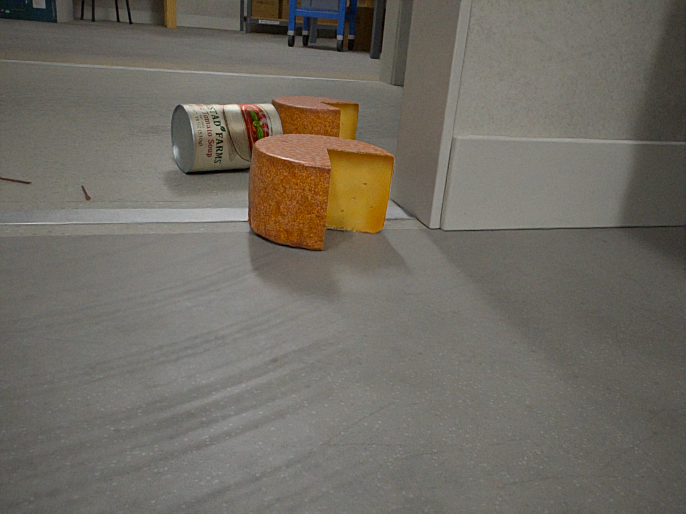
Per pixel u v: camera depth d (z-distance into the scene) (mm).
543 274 533
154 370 345
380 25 3211
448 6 568
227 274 477
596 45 606
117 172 726
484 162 604
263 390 335
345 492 269
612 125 646
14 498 250
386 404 333
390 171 573
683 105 664
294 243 535
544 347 409
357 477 278
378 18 3194
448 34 570
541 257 574
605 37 606
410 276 504
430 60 607
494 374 371
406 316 435
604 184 657
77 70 1651
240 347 376
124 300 421
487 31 568
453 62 566
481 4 557
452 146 596
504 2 562
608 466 300
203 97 1373
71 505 249
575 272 544
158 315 405
